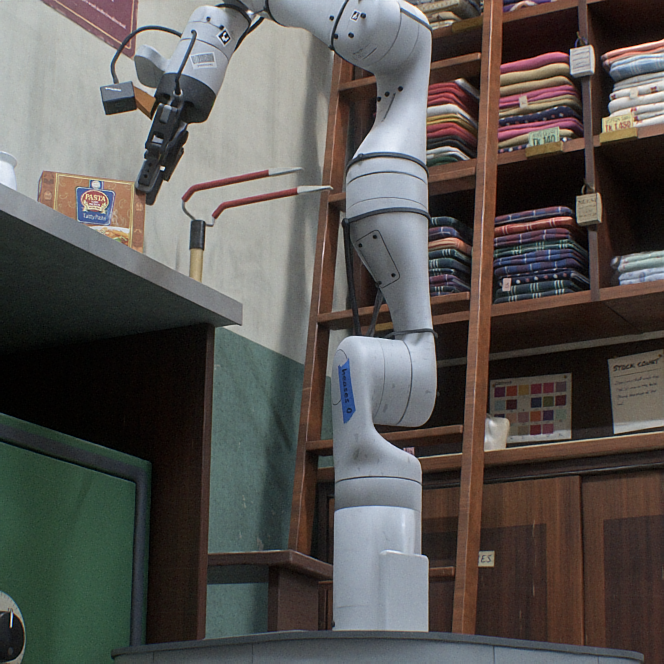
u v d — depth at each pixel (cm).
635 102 339.7
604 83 352.4
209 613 298.6
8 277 186.1
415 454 373.3
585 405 356.9
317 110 361.9
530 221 345.9
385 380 169.2
